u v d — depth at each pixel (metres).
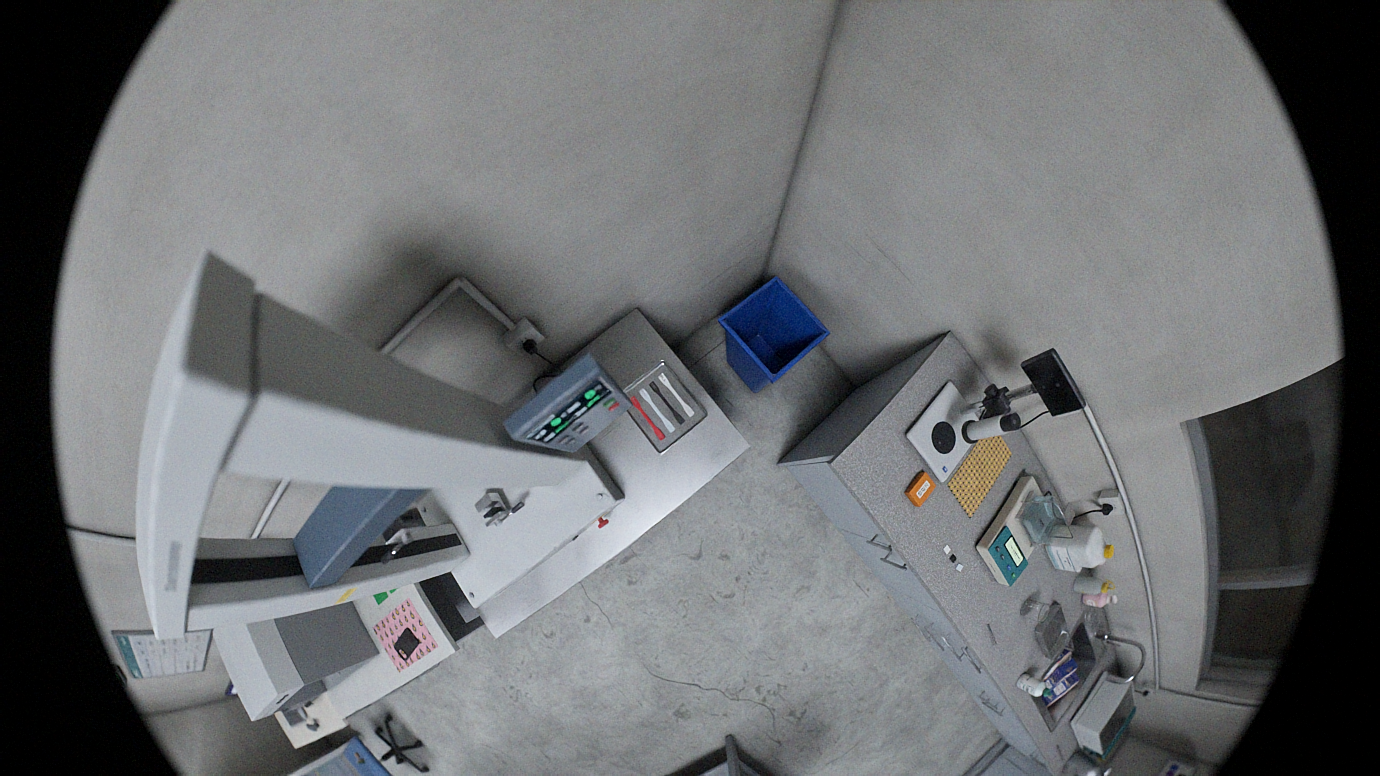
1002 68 0.371
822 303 1.615
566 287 0.900
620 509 1.051
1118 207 0.328
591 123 0.539
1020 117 0.419
